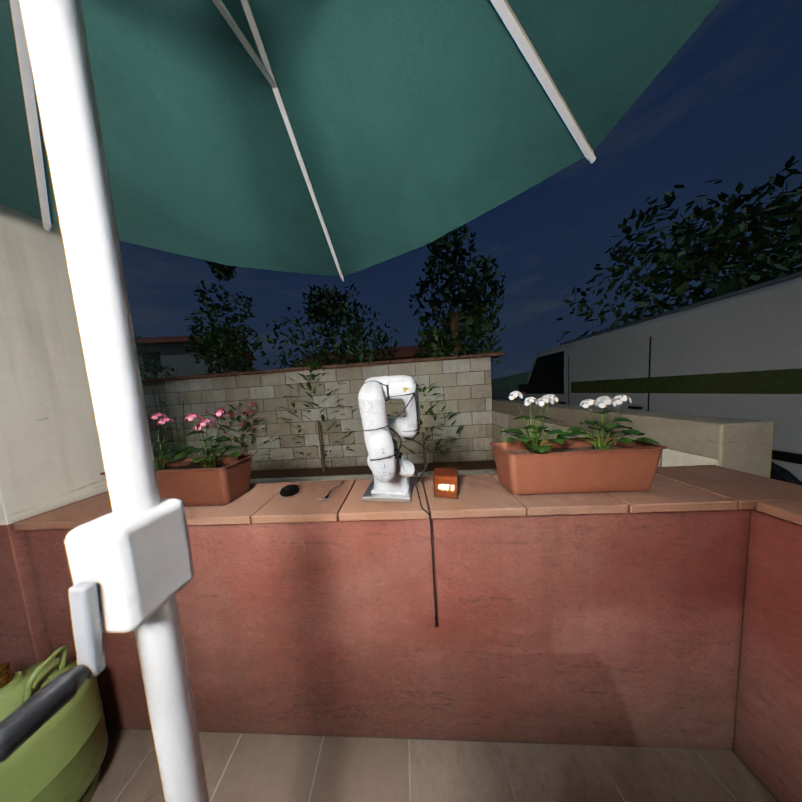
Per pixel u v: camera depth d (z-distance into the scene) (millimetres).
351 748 796
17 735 170
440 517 706
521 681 761
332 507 768
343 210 939
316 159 793
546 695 761
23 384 845
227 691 836
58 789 641
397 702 797
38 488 864
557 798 675
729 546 681
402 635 772
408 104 631
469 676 771
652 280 3618
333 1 504
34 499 853
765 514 639
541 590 728
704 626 707
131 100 608
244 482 917
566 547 711
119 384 237
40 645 847
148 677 258
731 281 2859
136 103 613
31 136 629
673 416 1103
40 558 832
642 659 729
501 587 735
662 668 728
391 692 795
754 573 666
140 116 634
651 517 687
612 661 736
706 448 935
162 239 911
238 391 3374
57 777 640
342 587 769
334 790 714
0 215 818
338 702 812
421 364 3178
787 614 611
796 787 614
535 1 474
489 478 923
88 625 211
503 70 568
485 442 3223
